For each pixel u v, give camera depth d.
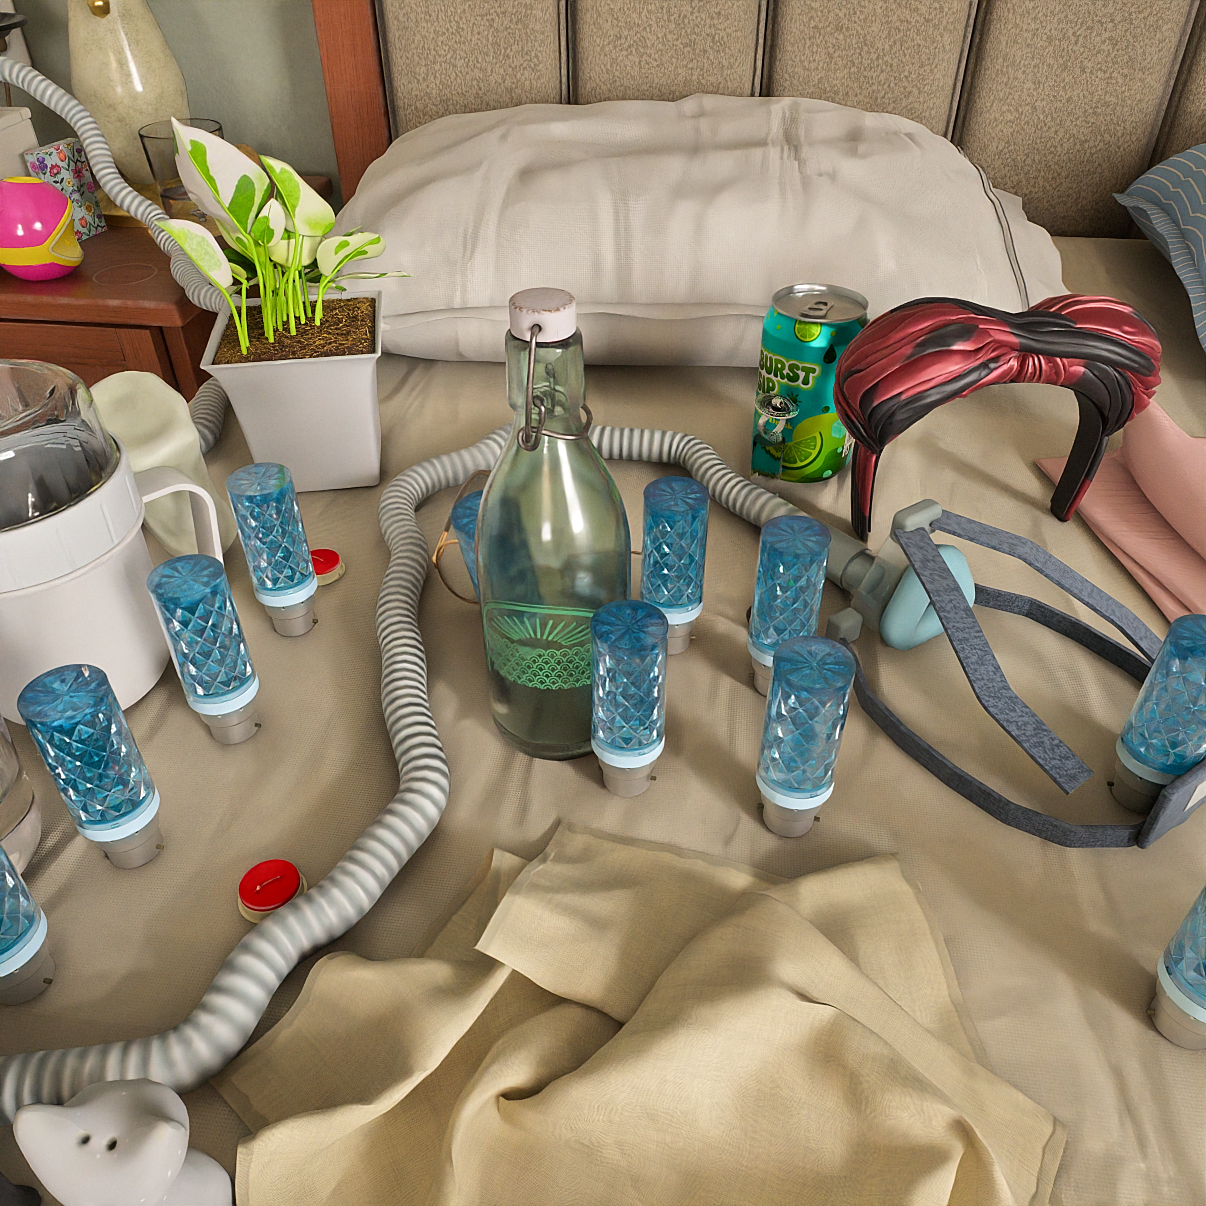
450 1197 0.306
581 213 0.723
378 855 0.401
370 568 0.593
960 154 0.845
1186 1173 0.328
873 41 1.006
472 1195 0.320
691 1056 0.326
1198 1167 0.329
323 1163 0.324
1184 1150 0.333
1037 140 1.040
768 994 0.336
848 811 0.447
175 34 1.201
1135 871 0.421
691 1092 0.326
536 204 0.727
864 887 0.401
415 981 0.354
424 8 1.038
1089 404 0.576
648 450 0.669
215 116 1.254
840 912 0.392
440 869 0.423
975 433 0.715
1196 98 1.001
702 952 0.360
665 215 0.722
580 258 0.719
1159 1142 0.335
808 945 0.361
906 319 0.534
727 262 0.715
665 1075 0.323
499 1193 0.323
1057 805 0.449
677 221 0.717
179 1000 0.376
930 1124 0.315
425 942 0.392
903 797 0.453
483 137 0.815
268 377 0.595
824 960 0.359
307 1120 0.310
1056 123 1.031
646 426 0.727
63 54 1.232
